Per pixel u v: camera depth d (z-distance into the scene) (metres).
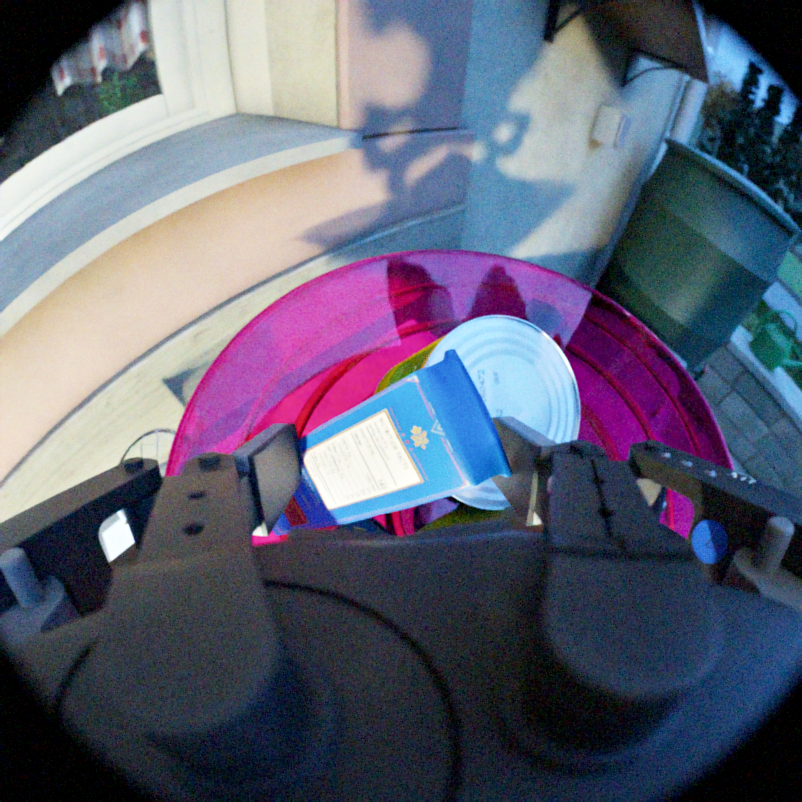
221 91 0.258
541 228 0.590
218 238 0.197
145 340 0.199
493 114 0.291
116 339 0.177
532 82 0.277
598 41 0.255
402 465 0.087
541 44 0.227
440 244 0.378
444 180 0.315
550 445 0.072
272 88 0.220
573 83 0.314
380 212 0.292
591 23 0.217
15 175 0.120
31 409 0.133
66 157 0.170
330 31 0.133
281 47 0.170
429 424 0.080
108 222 0.117
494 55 0.218
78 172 0.191
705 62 0.174
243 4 0.142
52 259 0.100
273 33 0.160
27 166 0.128
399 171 0.268
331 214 0.256
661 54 0.249
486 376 0.118
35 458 0.143
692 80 0.480
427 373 0.080
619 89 0.388
